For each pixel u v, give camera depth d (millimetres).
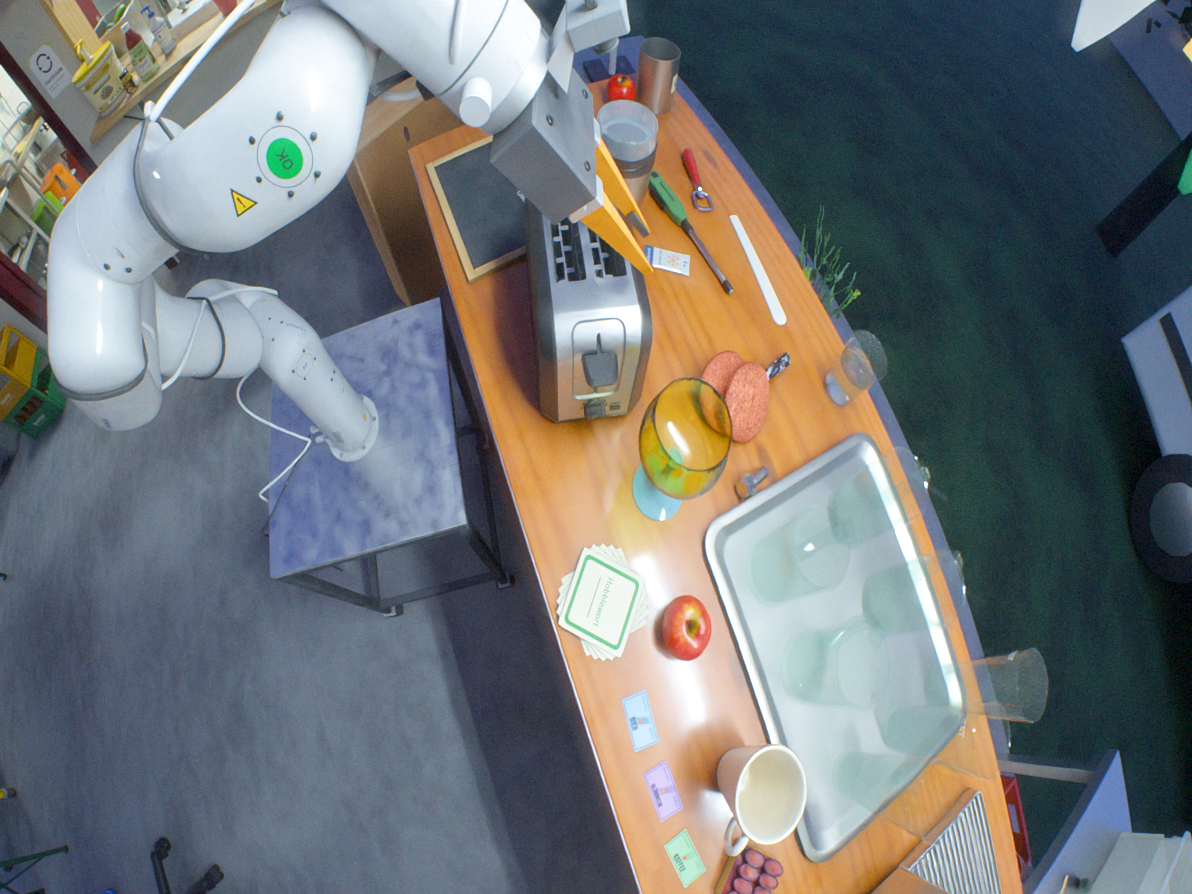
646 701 542
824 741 509
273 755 1420
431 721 1438
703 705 537
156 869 1198
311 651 1513
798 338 661
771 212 1914
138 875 1277
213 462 1739
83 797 1358
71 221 198
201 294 494
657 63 715
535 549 600
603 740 534
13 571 1684
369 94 223
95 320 225
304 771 1404
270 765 1410
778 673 538
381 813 1362
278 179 186
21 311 1573
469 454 1668
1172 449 1040
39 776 1375
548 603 582
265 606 1563
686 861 487
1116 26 254
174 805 1365
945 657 509
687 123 804
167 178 168
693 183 744
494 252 722
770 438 620
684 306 684
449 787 1380
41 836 1290
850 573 562
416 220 1513
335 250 1987
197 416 1809
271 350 576
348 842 1337
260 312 590
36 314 1665
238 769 1406
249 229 207
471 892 1285
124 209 200
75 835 1306
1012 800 894
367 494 842
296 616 1548
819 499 592
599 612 565
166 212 185
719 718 531
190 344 418
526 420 647
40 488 1810
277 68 153
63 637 1565
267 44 160
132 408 311
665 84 752
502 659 1480
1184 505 972
